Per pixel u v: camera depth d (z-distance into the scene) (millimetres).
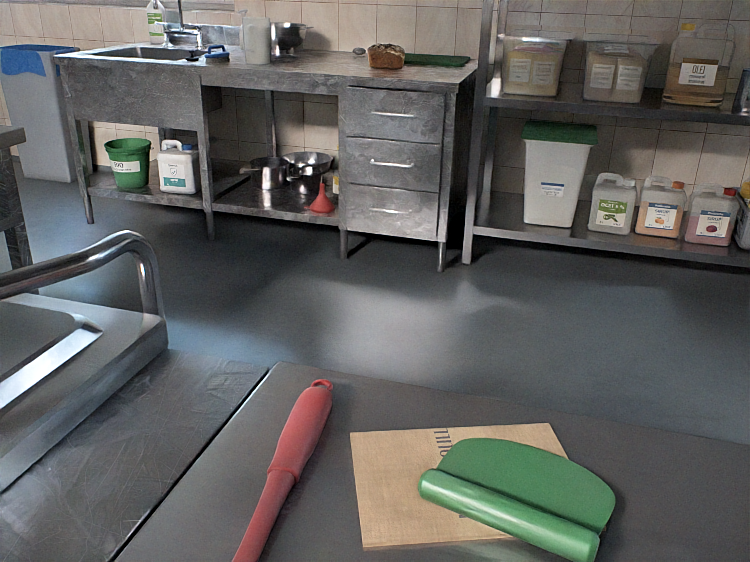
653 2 3236
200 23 3910
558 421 621
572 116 3542
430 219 3025
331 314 2738
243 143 4135
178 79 3122
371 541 482
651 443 595
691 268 3249
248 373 681
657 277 3144
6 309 686
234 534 489
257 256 3260
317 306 2799
